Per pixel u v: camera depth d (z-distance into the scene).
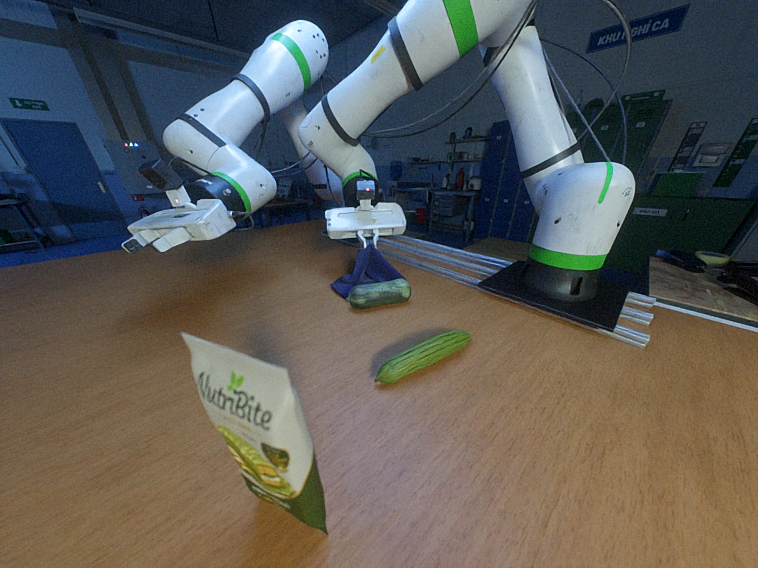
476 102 3.839
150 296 0.575
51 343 0.417
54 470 0.235
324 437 0.264
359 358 0.375
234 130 0.534
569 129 0.525
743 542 0.182
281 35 0.575
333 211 0.583
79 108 4.249
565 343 0.401
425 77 0.449
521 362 0.363
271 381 0.113
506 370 0.349
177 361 0.374
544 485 0.221
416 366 0.328
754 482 0.218
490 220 3.880
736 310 0.772
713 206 2.325
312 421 0.281
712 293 0.880
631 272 2.940
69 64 4.026
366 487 0.222
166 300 0.555
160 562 0.179
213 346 0.123
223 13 4.331
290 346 0.403
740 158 2.308
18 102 3.816
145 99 4.756
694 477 0.223
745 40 2.110
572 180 0.417
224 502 0.212
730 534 0.187
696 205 2.398
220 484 0.225
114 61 4.293
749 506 0.202
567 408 0.292
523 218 3.539
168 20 4.497
